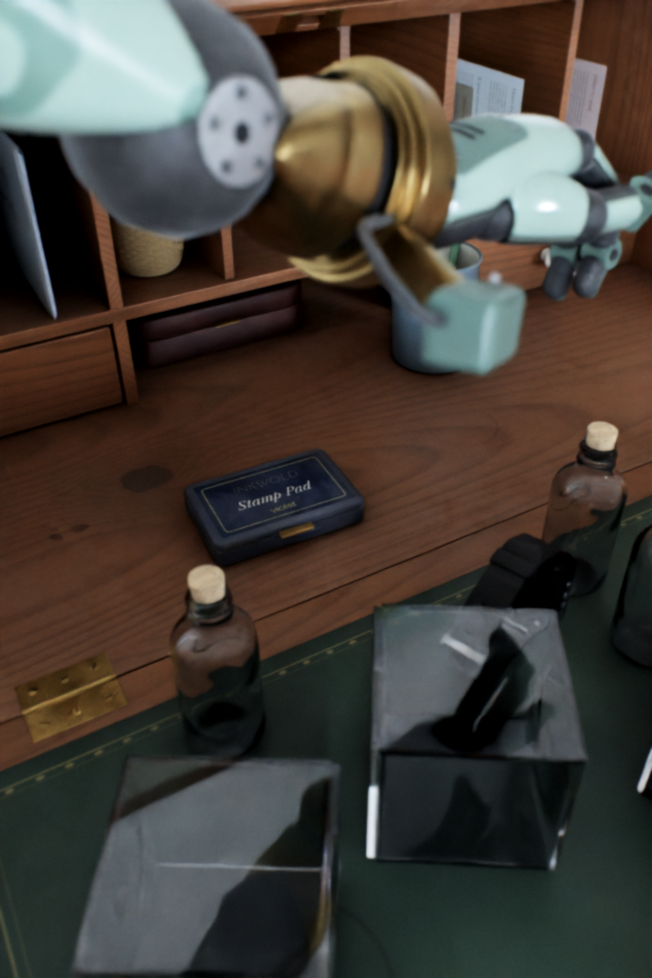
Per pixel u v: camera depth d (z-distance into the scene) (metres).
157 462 0.596
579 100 0.762
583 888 0.354
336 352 0.717
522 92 0.696
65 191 0.619
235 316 0.709
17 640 0.466
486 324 0.196
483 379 0.680
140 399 0.662
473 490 0.567
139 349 0.689
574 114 0.772
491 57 0.767
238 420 0.637
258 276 0.651
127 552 0.522
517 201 0.286
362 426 0.628
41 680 0.444
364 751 0.408
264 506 0.528
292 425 0.631
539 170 0.290
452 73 0.642
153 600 0.489
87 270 0.634
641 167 0.808
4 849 0.370
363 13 0.542
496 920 0.344
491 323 0.196
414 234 0.244
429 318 0.194
